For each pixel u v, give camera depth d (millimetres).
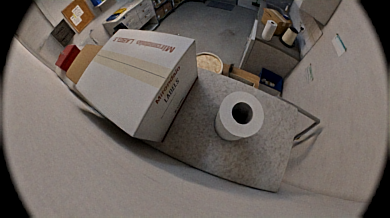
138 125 161
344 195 139
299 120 805
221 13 2561
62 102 136
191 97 320
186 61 218
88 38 1278
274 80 1457
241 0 2529
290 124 282
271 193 221
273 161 257
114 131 226
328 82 501
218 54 2078
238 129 187
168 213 62
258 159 263
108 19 1370
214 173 261
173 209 69
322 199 176
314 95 662
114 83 186
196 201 97
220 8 2665
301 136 710
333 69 442
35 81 79
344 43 279
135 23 1775
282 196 203
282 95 1288
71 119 111
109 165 84
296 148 720
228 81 329
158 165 168
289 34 869
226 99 203
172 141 289
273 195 202
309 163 510
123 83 184
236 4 2740
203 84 330
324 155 406
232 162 266
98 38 1554
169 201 79
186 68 233
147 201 65
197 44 2183
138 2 1523
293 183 569
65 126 82
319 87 607
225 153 274
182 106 314
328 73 501
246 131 185
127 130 159
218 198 123
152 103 174
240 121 267
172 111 265
